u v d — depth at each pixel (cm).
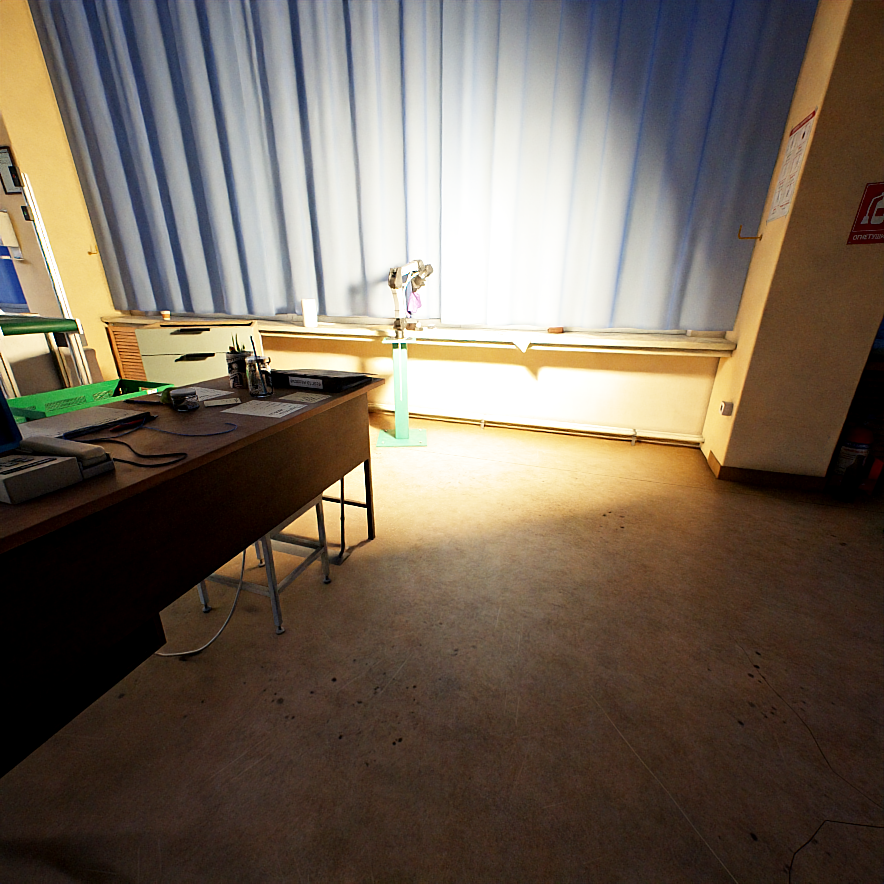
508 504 233.0
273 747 111.5
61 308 228.5
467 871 88.7
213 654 138.9
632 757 109.6
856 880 89.3
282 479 131.8
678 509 229.0
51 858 91.9
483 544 197.0
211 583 171.4
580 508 229.3
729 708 122.5
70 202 401.3
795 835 95.7
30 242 391.5
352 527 210.5
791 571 180.6
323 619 152.9
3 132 360.2
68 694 88.9
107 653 98.3
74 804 100.7
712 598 164.5
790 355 233.0
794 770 107.8
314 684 128.4
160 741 113.4
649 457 297.8
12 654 73.3
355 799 100.5
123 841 94.0
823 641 145.9
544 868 89.3
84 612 82.8
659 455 301.4
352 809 98.6
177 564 100.5
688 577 176.0
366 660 136.4
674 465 284.8
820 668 135.8
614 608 158.7
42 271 398.8
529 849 92.1
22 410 187.4
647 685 128.8
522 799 100.6
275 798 100.8
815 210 211.5
